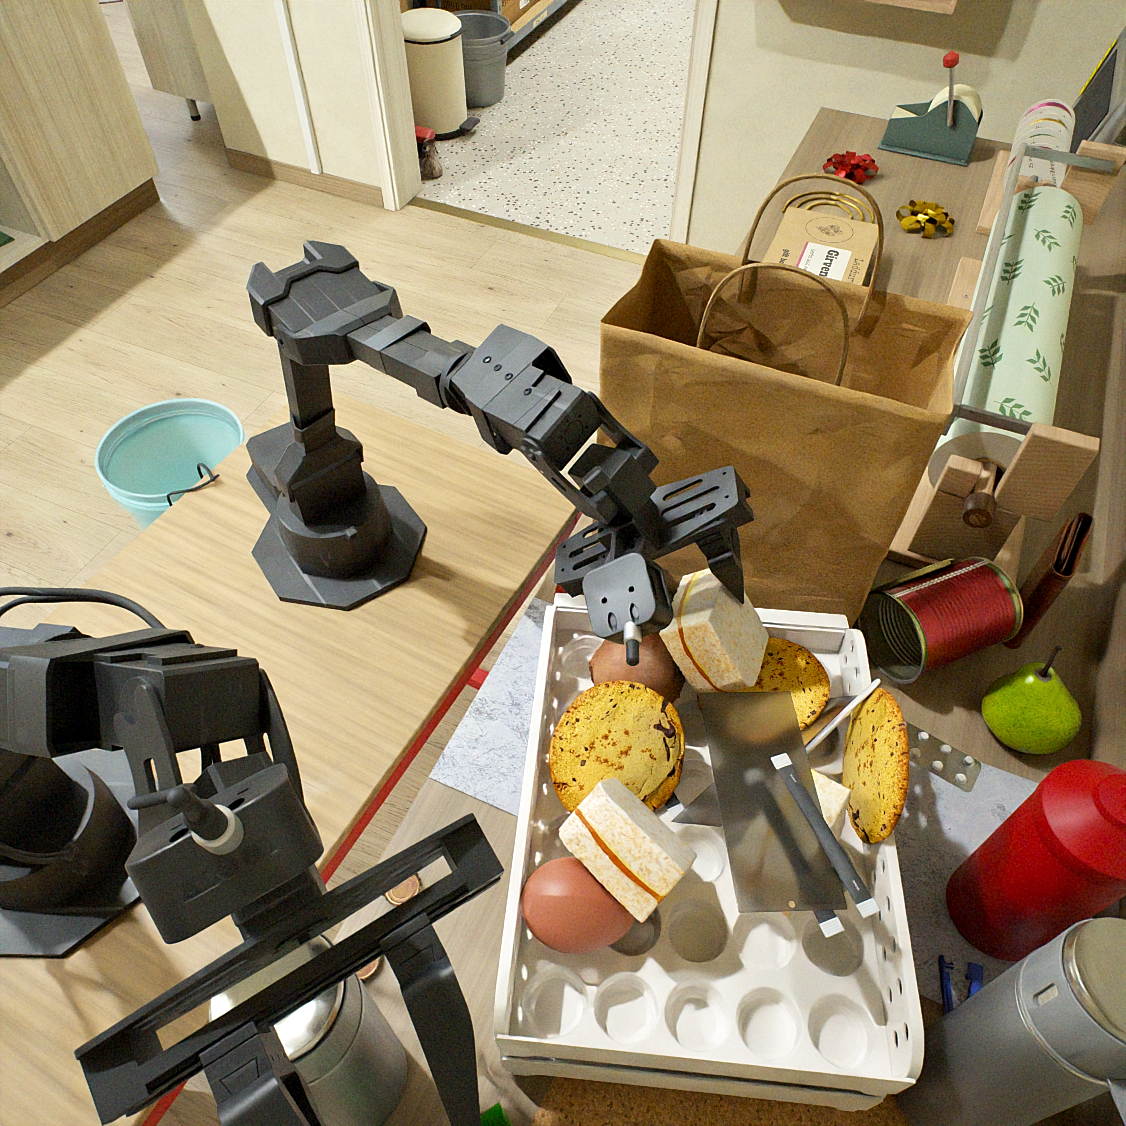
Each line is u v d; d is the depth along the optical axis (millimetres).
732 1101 619
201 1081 1408
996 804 762
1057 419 1077
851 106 2235
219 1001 437
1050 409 882
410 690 998
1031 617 825
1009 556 920
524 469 1221
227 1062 297
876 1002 574
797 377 626
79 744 369
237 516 1160
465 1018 309
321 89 2846
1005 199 1050
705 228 2637
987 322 963
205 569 1104
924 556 918
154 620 426
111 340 2589
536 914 560
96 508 2173
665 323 795
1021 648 865
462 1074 306
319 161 3050
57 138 2610
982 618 797
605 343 673
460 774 773
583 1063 611
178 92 3330
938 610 789
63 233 2728
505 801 758
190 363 2528
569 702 728
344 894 316
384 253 2895
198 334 2613
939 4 1868
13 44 2409
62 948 813
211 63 2952
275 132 3046
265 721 381
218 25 2835
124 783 914
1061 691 754
